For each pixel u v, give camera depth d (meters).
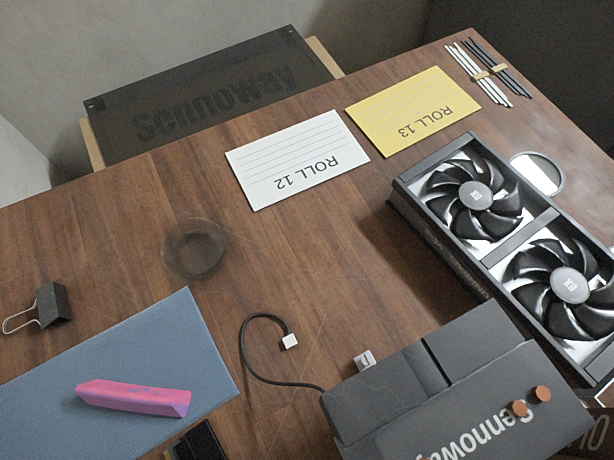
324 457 0.274
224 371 0.299
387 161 0.389
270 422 0.285
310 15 0.862
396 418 0.161
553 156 0.389
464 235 0.313
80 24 0.662
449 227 0.323
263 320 0.318
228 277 0.336
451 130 0.405
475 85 0.434
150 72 0.795
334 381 0.297
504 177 0.339
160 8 0.701
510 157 0.389
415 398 0.162
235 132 0.408
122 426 0.283
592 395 0.258
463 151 0.358
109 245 0.351
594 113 0.706
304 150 0.393
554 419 0.153
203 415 0.287
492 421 0.153
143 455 0.276
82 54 0.703
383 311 0.320
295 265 0.340
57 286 0.320
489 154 0.346
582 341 0.272
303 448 0.277
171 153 0.397
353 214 0.362
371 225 0.356
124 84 0.790
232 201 0.370
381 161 0.389
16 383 0.297
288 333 0.310
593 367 0.261
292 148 0.395
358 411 0.160
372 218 0.360
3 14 0.600
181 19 0.735
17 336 0.315
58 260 0.345
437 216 0.319
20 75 0.684
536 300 0.285
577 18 0.664
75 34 0.671
